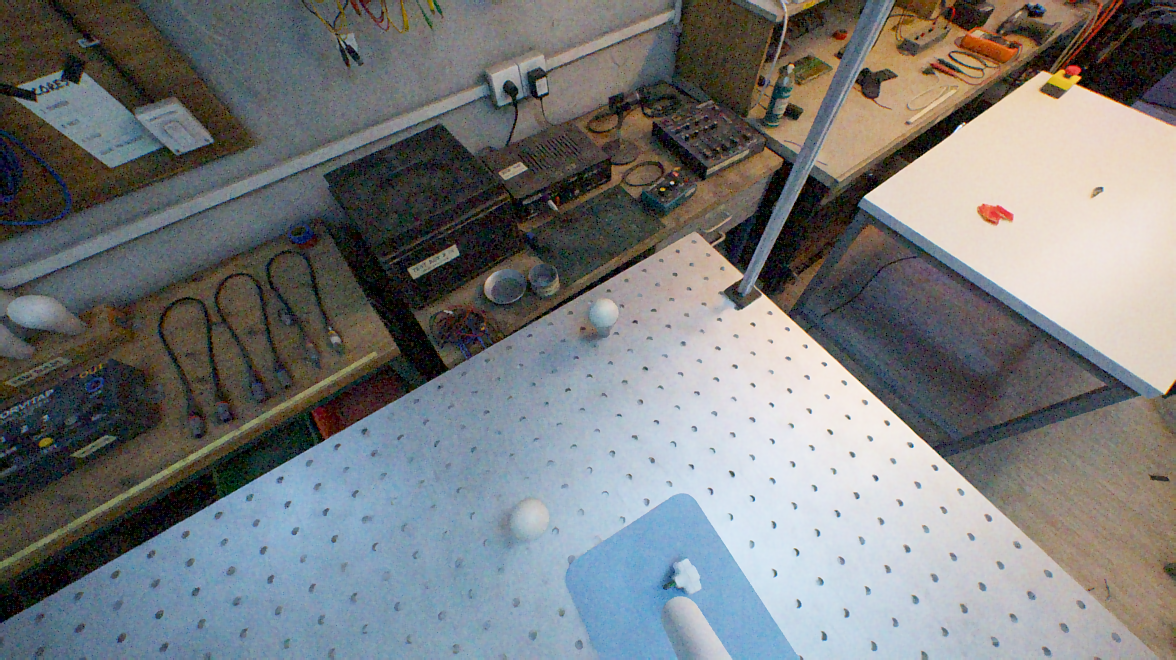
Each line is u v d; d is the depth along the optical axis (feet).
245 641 1.952
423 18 3.057
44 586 4.550
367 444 2.410
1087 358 3.225
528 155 3.802
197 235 3.135
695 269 3.037
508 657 1.918
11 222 2.399
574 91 4.300
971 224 3.786
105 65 2.267
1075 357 3.313
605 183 3.985
